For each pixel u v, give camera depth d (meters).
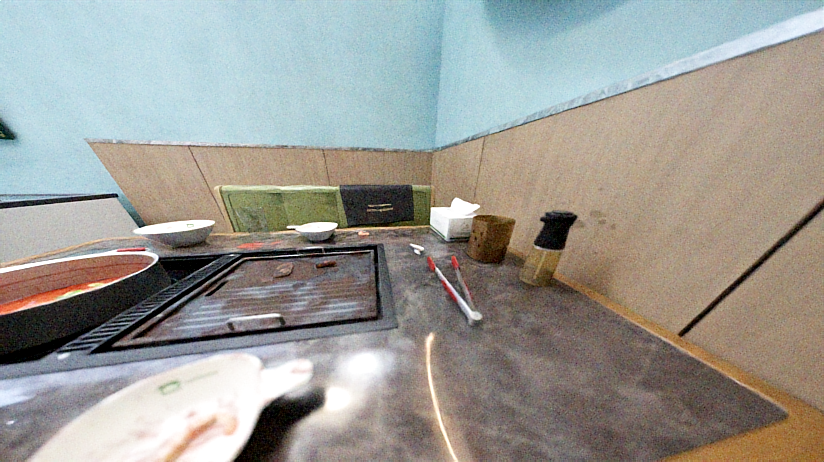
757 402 0.196
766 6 0.214
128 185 1.100
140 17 0.841
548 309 0.327
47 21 0.805
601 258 0.375
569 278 0.425
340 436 0.167
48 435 0.166
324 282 0.420
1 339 0.263
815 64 0.184
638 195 0.315
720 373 0.224
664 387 0.209
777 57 0.201
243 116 1.059
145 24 0.853
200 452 0.150
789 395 0.202
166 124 1.020
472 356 0.242
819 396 0.195
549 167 0.466
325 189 1.191
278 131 1.117
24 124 0.932
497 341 0.264
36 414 0.180
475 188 0.808
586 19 0.383
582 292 0.375
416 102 1.168
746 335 0.232
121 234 1.111
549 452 0.159
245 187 1.112
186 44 0.901
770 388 0.209
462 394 0.200
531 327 0.288
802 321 0.200
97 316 0.320
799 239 0.198
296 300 0.362
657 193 0.294
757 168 0.216
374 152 1.241
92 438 0.143
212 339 0.279
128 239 0.634
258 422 0.176
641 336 0.274
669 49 0.283
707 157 0.248
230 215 1.143
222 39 0.913
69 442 0.136
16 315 0.264
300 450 0.159
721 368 0.230
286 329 0.295
